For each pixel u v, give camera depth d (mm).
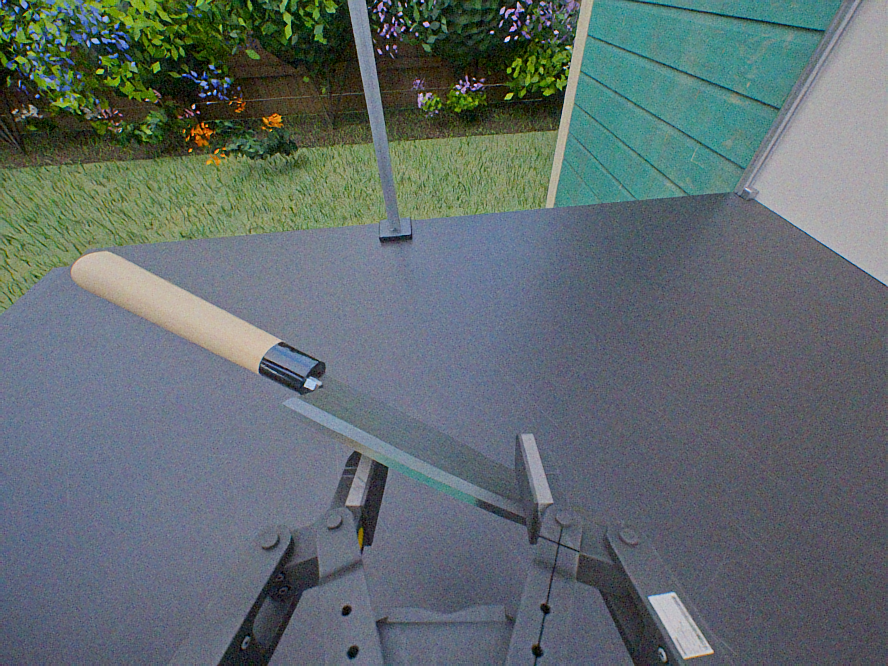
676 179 997
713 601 270
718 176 856
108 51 2395
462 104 2866
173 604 279
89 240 1993
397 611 91
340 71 3340
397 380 421
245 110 3519
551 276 549
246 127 3383
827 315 474
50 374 444
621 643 255
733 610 266
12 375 444
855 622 259
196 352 462
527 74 2886
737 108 788
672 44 962
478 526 310
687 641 82
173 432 383
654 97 1054
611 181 1338
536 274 553
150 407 406
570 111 1623
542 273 555
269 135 2324
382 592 280
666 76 996
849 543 293
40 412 405
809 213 601
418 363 438
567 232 634
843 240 557
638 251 588
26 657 260
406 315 498
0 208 2294
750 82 752
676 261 566
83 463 361
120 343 477
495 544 300
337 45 2693
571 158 1669
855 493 320
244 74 3278
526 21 2465
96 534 315
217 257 613
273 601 110
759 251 577
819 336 449
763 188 676
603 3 1274
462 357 443
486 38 2624
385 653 83
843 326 459
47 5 2072
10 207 2362
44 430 389
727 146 823
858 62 515
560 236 626
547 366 429
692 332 460
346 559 102
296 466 353
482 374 424
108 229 2075
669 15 964
